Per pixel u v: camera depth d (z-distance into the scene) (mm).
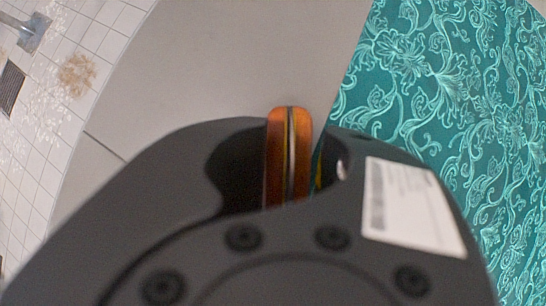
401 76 140
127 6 1047
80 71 1048
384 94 142
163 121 143
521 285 141
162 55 143
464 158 142
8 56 1051
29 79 1050
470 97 141
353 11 143
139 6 1047
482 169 141
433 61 142
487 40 142
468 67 142
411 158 63
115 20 1047
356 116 142
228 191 75
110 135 143
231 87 143
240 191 84
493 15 142
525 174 141
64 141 1048
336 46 143
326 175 84
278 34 143
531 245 141
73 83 1047
